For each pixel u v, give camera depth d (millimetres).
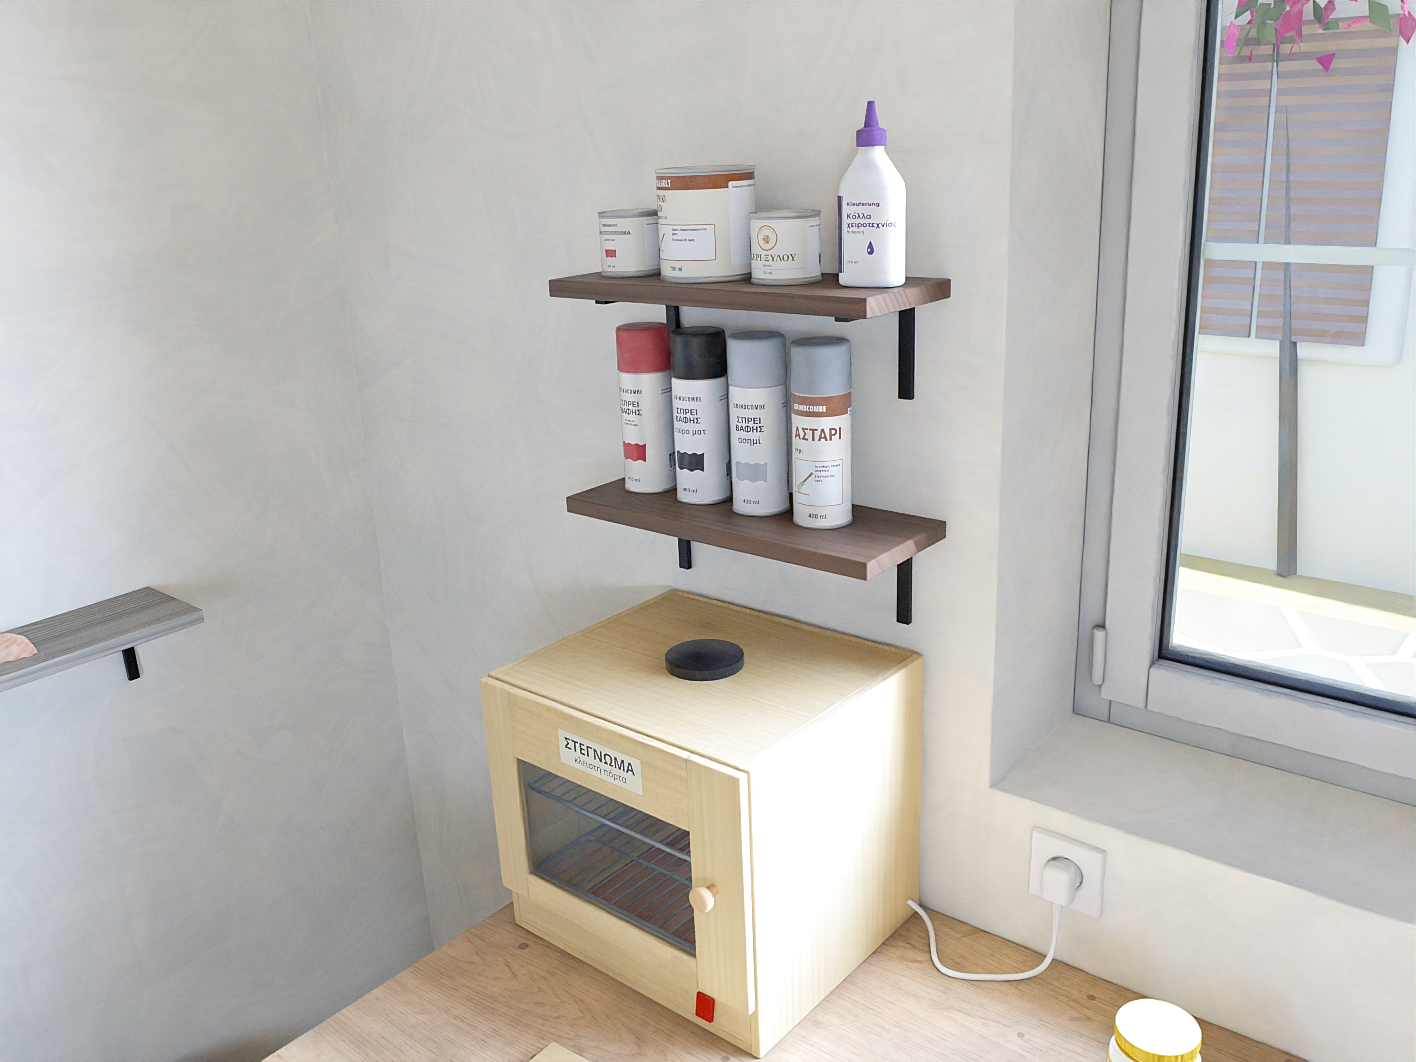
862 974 1352
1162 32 1218
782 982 1240
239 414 1818
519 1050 1261
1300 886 1157
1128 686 1441
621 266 1357
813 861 1246
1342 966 1145
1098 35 1254
